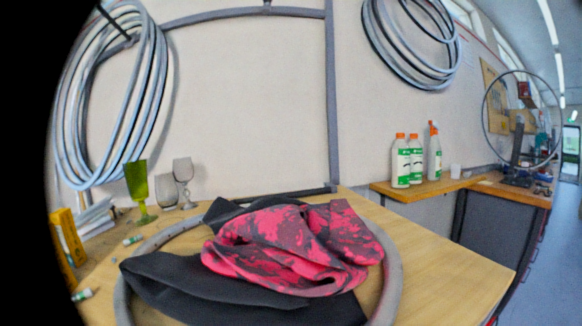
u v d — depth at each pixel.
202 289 0.122
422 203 0.911
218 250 0.170
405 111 0.791
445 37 0.802
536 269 0.876
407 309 0.136
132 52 0.273
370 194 0.775
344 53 0.644
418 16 0.760
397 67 0.674
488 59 1.127
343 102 0.675
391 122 0.769
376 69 0.707
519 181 0.748
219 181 0.545
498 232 0.748
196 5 0.359
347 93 0.676
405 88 0.776
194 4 0.353
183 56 0.407
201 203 0.464
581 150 2.321
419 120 0.830
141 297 0.079
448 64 0.885
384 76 0.726
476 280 0.149
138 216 0.300
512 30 1.178
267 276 0.144
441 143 0.915
